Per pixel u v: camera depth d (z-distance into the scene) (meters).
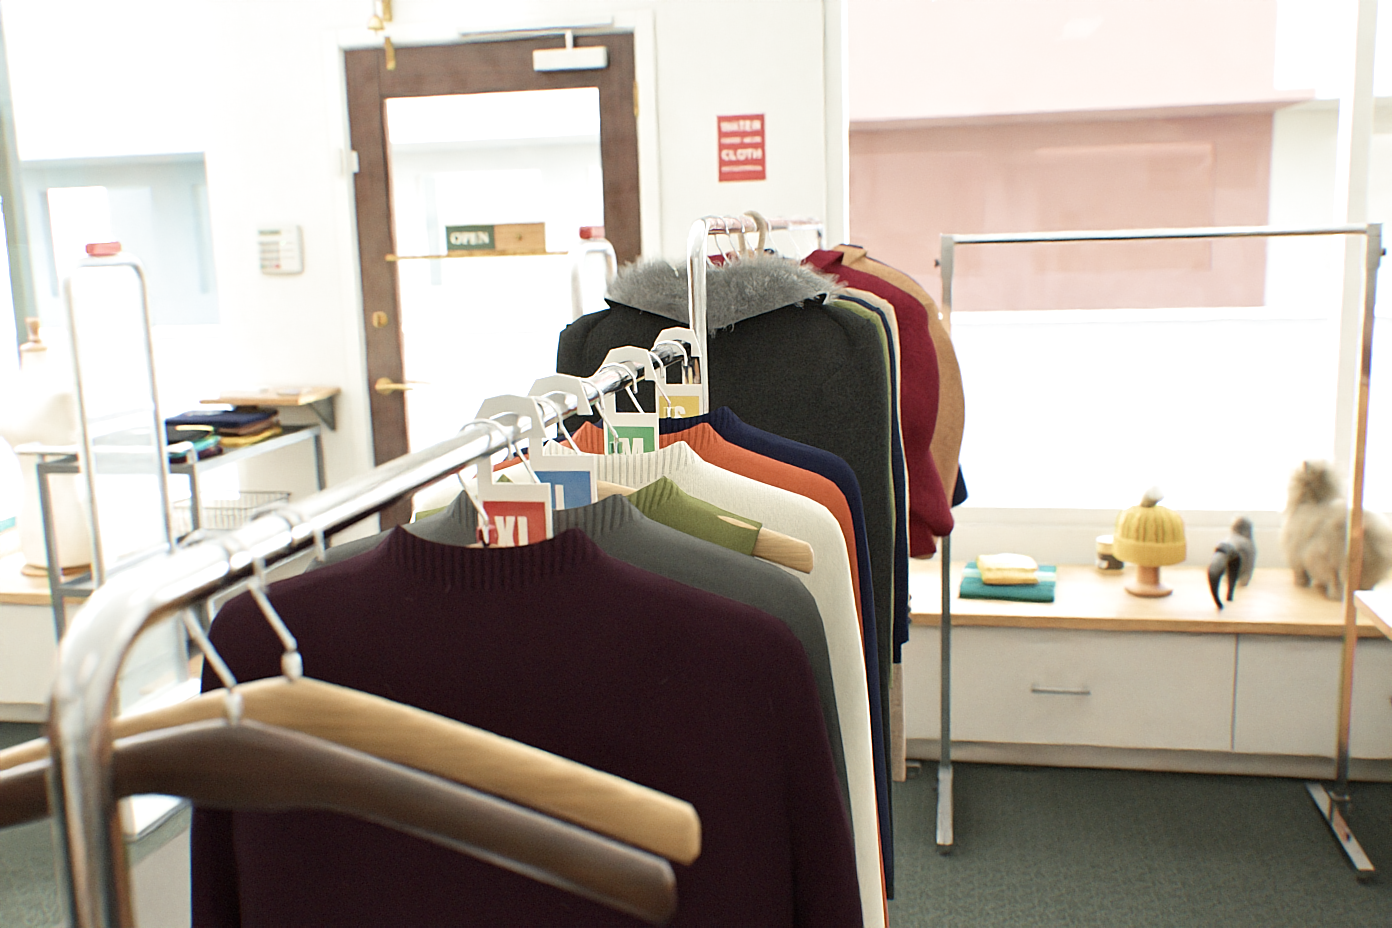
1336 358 3.813
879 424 1.872
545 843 0.610
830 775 0.956
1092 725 3.528
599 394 1.217
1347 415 3.833
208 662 1.043
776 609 1.062
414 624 0.982
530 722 0.976
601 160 4.107
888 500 1.899
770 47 3.940
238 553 0.622
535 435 1.030
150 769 0.645
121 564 3.324
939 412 2.874
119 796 0.533
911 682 3.606
